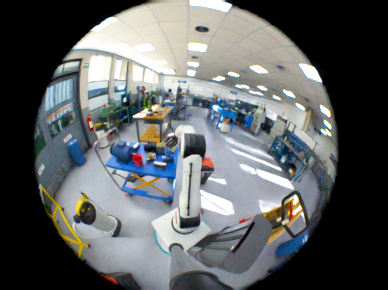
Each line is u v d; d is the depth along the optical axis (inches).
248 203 52.81
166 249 22.71
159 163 34.02
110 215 34.13
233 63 93.92
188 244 14.44
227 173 78.00
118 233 27.29
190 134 13.38
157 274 12.68
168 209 48.01
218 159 93.25
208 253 6.80
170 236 15.84
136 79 148.86
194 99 329.05
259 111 158.94
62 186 25.66
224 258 3.74
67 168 39.82
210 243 10.24
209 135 138.03
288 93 80.98
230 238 7.02
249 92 306.12
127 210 41.33
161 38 47.99
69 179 36.17
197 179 13.30
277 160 106.87
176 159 41.60
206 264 6.44
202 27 27.58
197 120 192.98
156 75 250.37
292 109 122.87
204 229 18.06
